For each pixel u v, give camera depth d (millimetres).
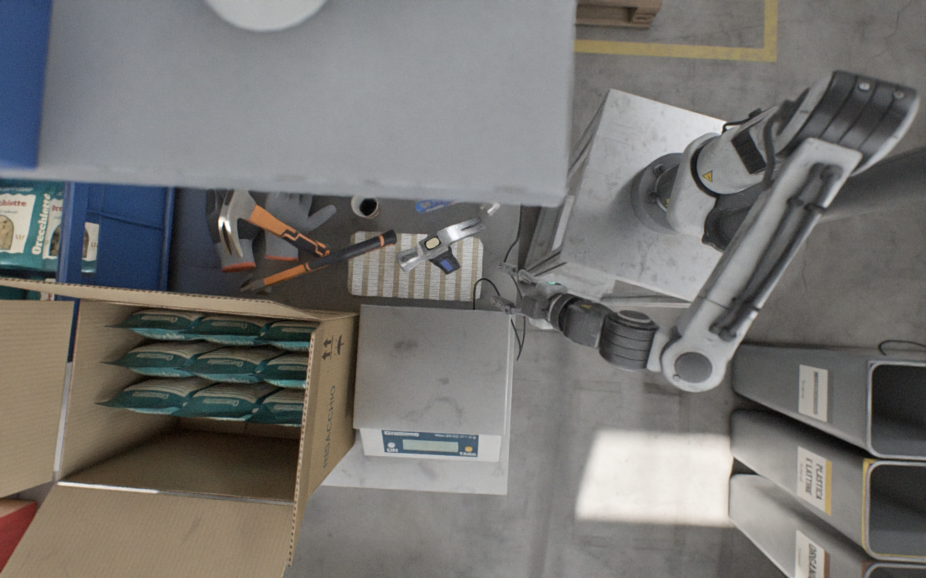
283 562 543
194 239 842
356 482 823
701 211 636
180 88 181
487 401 720
